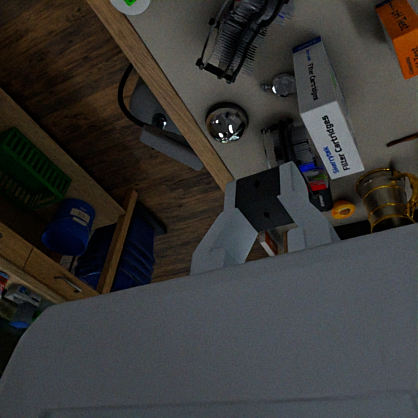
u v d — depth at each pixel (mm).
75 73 1770
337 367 82
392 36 496
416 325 79
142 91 1078
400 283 86
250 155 811
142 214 2446
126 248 2217
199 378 98
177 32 629
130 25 629
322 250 103
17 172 2005
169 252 2811
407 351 77
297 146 688
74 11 1554
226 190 154
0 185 2127
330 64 601
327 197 800
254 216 148
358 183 833
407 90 665
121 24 627
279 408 85
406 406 73
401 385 74
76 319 138
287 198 133
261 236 948
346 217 928
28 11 1572
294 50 621
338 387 80
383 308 85
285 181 140
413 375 74
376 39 605
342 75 656
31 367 133
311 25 599
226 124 701
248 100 712
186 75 686
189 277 123
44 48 1690
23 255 1515
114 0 525
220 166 843
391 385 75
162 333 113
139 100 1092
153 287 128
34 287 1486
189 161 1050
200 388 96
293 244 118
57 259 2255
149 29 630
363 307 87
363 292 89
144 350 113
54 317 145
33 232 2240
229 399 90
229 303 107
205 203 2361
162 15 611
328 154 550
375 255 94
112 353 118
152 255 2429
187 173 2183
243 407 90
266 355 92
